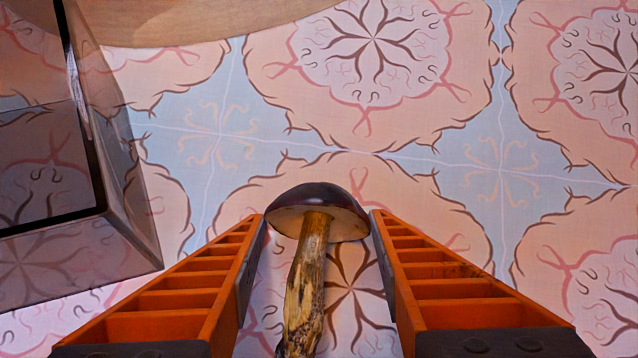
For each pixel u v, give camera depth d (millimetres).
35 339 182
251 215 195
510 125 227
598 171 223
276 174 210
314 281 175
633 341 199
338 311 193
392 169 215
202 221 201
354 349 189
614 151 227
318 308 176
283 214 183
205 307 129
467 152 221
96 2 213
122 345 105
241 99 221
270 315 191
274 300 193
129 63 222
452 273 139
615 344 198
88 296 188
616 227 214
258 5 228
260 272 196
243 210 204
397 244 161
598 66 242
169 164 208
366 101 225
